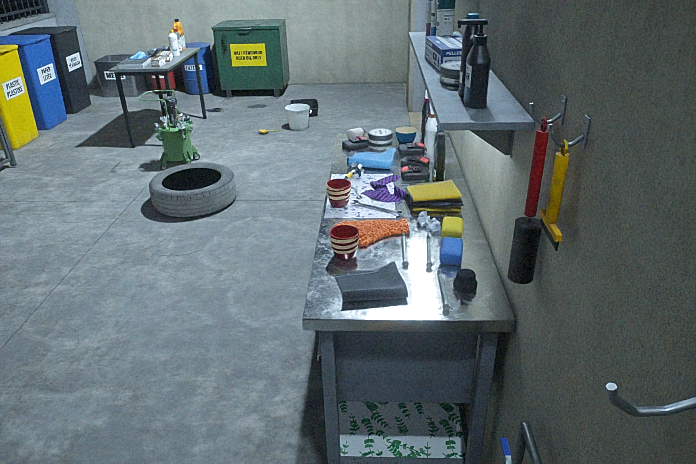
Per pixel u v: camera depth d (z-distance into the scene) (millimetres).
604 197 861
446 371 1580
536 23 1222
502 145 1453
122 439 2162
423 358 1559
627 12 778
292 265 3276
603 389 863
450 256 1604
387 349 1549
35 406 2326
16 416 2278
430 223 1849
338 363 1584
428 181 2174
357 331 1473
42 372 2511
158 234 3663
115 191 4310
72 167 4797
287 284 3099
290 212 3901
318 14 6784
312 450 2096
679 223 646
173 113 4560
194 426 2213
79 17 6929
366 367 1587
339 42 6938
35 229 3774
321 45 6967
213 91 6993
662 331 684
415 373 1589
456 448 1849
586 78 933
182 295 3030
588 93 924
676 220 653
